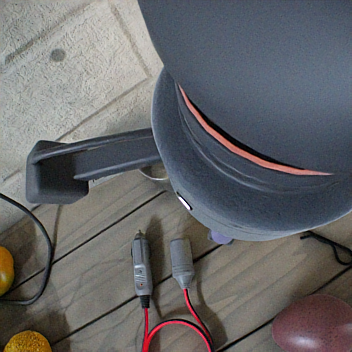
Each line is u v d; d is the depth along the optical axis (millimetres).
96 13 264
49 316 356
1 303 384
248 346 280
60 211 417
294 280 294
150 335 302
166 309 320
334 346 215
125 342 317
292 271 298
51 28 254
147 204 380
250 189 82
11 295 385
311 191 78
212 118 50
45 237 393
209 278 321
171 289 328
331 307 229
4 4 218
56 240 399
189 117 70
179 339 302
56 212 419
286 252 308
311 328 224
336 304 232
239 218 83
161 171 392
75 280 366
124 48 311
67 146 103
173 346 301
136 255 334
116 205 393
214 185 85
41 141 117
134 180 401
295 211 81
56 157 119
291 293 289
